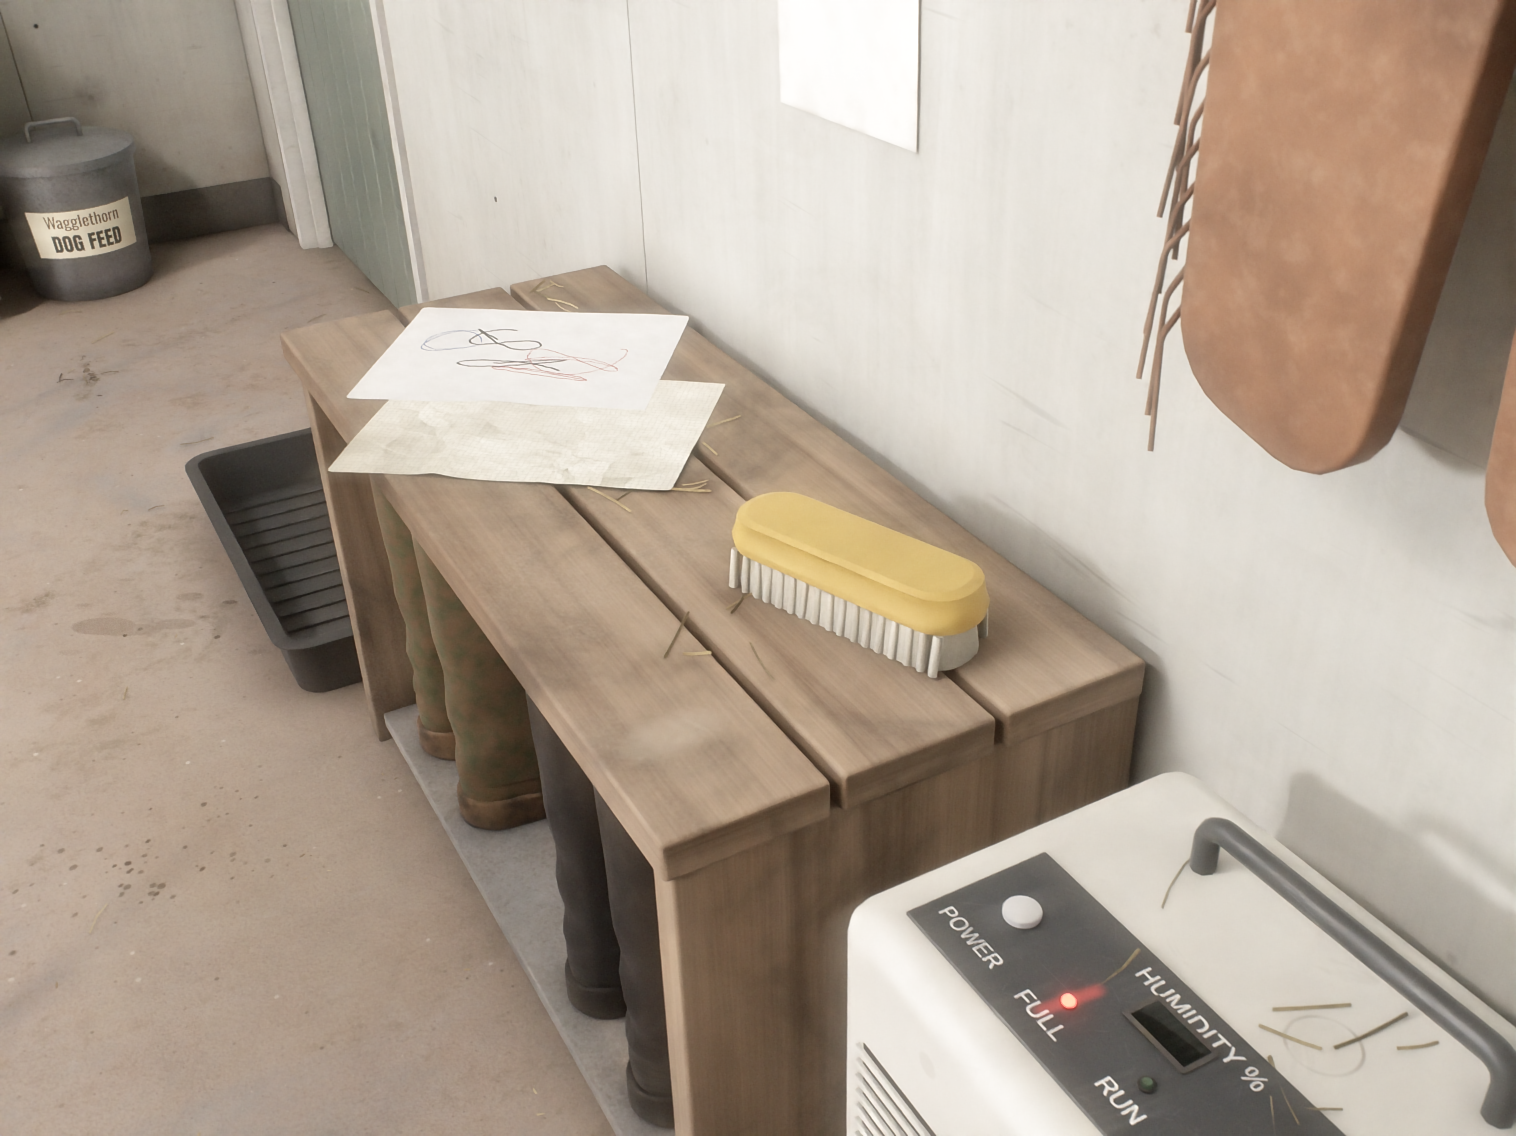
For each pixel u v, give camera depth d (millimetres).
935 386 1165
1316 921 726
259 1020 1409
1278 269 695
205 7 3081
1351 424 681
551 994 1371
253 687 1856
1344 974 739
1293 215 679
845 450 1265
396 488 1230
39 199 2840
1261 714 940
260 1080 1350
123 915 1530
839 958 1000
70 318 2890
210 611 2005
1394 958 695
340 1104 1326
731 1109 1018
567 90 1658
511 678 1469
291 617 1976
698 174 1428
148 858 1601
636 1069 1227
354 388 1394
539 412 1340
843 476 1226
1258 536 898
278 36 2967
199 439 2440
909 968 753
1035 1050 701
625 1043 1322
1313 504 852
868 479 1220
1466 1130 663
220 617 1992
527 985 1434
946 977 743
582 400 1356
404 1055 1369
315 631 1947
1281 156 677
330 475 1571
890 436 1247
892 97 1104
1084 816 841
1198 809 842
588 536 1155
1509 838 798
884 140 1129
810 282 1294
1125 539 1010
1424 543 792
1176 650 995
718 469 1252
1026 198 1002
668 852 861
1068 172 958
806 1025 1016
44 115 3031
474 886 1550
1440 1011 673
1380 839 880
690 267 1503
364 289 2986
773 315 1372
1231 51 687
